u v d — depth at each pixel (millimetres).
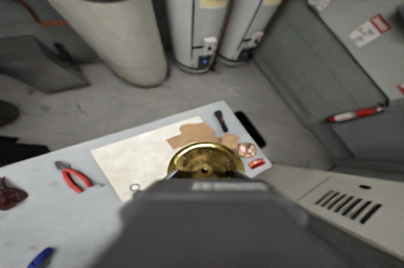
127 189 364
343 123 1367
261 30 1238
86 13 614
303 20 1114
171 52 1522
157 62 1087
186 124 445
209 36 1055
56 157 347
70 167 346
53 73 983
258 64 1762
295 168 1145
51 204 322
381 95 993
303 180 917
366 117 1182
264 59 1642
